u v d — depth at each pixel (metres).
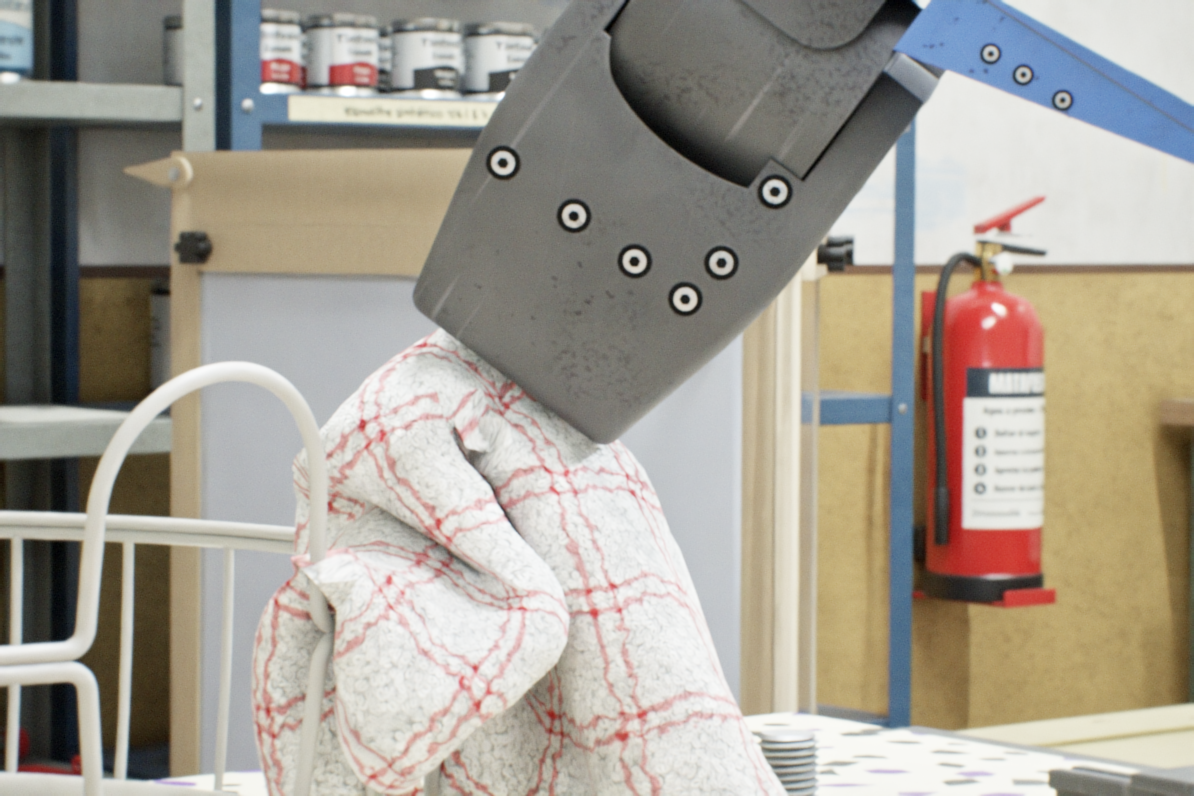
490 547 0.841
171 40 3.651
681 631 0.854
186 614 3.063
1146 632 4.840
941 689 4.602
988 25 0.830
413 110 3.608
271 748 0.842
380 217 2.927
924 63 0.881
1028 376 4.434
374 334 2.937
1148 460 4.829
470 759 0.884
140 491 3.834
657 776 0.840
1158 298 4.828
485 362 0.880
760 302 0.845
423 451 0.848
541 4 4.147
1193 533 4.809
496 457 0.857
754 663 2.733
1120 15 4.758
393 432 0.853
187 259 3.005
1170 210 4.836
